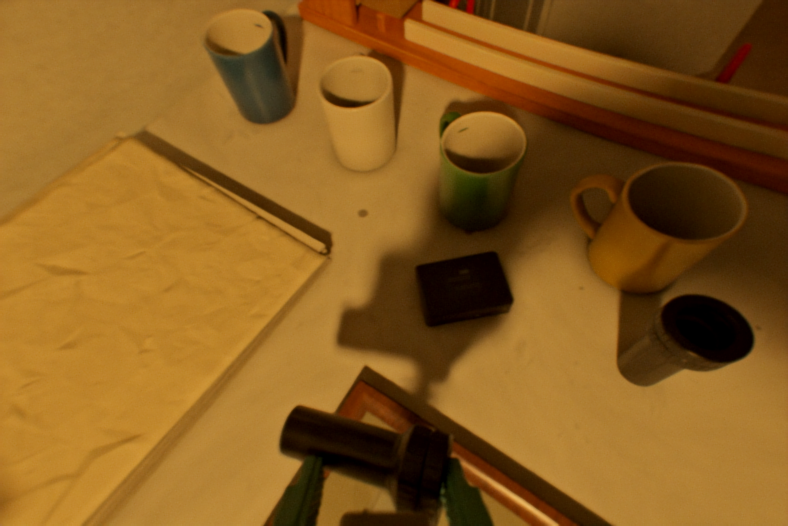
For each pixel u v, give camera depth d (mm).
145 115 606
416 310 441
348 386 410
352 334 434
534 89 548
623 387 394
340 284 462
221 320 422
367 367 417
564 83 526
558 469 368
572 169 510
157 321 426
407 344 425
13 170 524
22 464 377
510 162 454
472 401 396
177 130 588
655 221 442
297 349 432
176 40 595
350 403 384
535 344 416
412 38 604
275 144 566
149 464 384
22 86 497
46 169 547
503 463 372
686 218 417
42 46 494
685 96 512
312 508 224
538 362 408
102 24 526
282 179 538
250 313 423
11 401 402
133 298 440
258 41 562
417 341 426
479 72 570
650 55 1438
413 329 432
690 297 320
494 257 436
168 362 406
